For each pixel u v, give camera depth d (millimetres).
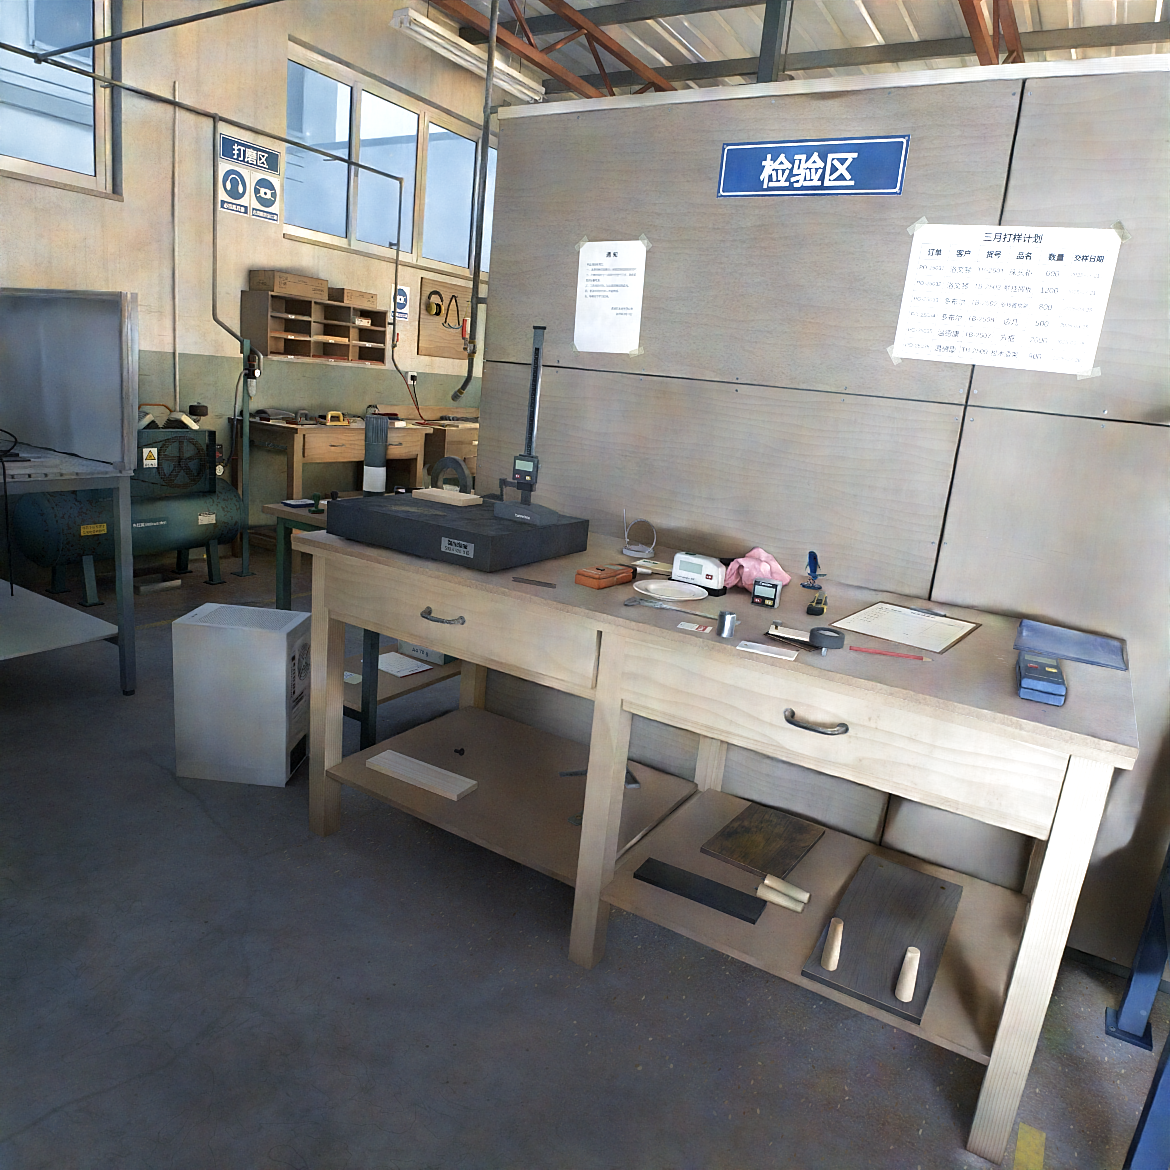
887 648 1568
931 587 2030
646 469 2360
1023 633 1738
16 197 3776
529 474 1965
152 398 4542
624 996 1770
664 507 2349
